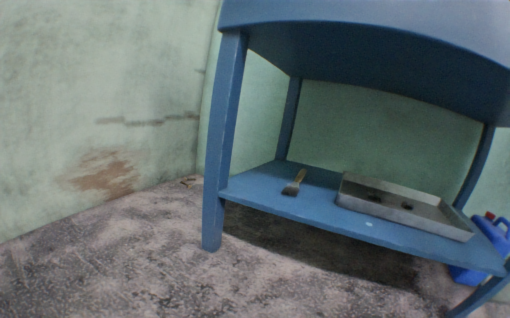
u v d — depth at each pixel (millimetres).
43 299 225
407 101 477
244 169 902
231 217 665
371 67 305
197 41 656
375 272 431
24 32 156
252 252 502
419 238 270
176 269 411
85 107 451
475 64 102
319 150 710
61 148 440
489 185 387
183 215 642
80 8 224
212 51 728
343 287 386
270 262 469
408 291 347
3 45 133
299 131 718
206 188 400
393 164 588
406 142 536
